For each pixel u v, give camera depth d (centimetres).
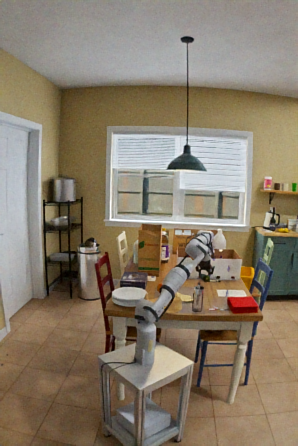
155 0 165.9
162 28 211.5
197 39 228.7
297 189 391.3
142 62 297.3
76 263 440.5
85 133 407.8
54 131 392.2
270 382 213.7
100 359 150.7
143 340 143.8
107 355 153.8
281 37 197.2
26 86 295.1
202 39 227.6
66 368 236.0
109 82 375.2
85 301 378.8
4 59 240.1
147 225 268.8
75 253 423.9
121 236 317.5
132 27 211.1
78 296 391.5
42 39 224.5
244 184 398.9
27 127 313.7
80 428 168.0
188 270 153.6
